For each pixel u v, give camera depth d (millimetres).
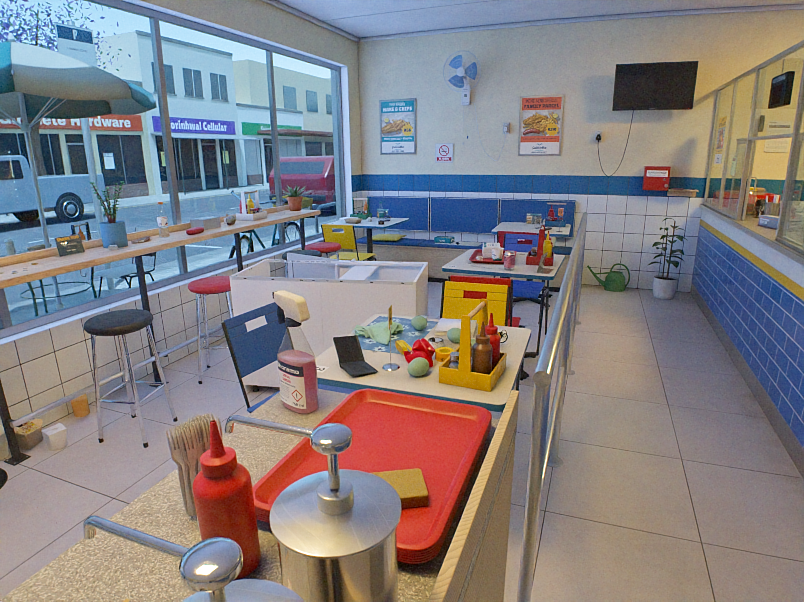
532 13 4864
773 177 4766
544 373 1137
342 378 1644
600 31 4976
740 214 3772
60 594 610
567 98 5259
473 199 5856
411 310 2820
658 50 4837
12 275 2272
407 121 5938
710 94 4777
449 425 967
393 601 497
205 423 725
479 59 5471
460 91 5637
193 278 3884
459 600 614
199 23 3703
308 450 881
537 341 3740
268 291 2944
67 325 2876
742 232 3576
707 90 4777
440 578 555
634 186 5251
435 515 723
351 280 2833
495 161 5707
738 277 3583
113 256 2722
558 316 1513
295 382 1041
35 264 2501
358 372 1655
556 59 5195
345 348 1766
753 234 3239
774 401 2675
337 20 5064
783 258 2741
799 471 2275
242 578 642
